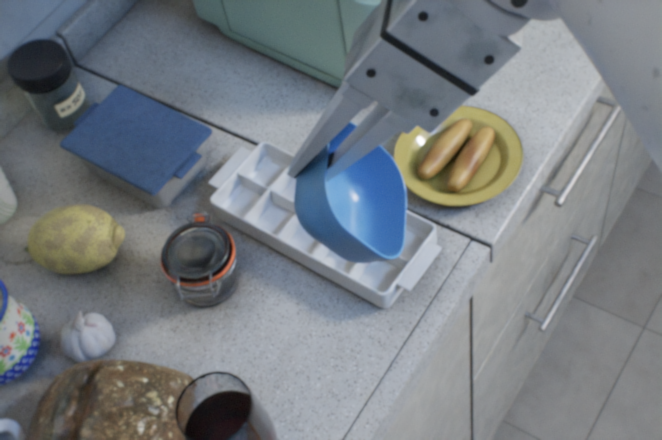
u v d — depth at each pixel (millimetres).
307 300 976
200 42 1208
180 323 978
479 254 982
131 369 879
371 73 585
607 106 1320
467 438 1426
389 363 925
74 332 938
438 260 984
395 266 981
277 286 989
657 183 1999
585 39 238
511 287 1267
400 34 563
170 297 998
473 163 1015
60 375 891
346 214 751
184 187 1079
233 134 1122
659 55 208
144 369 882
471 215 1011
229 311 979
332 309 966
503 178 1013
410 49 569
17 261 1047
